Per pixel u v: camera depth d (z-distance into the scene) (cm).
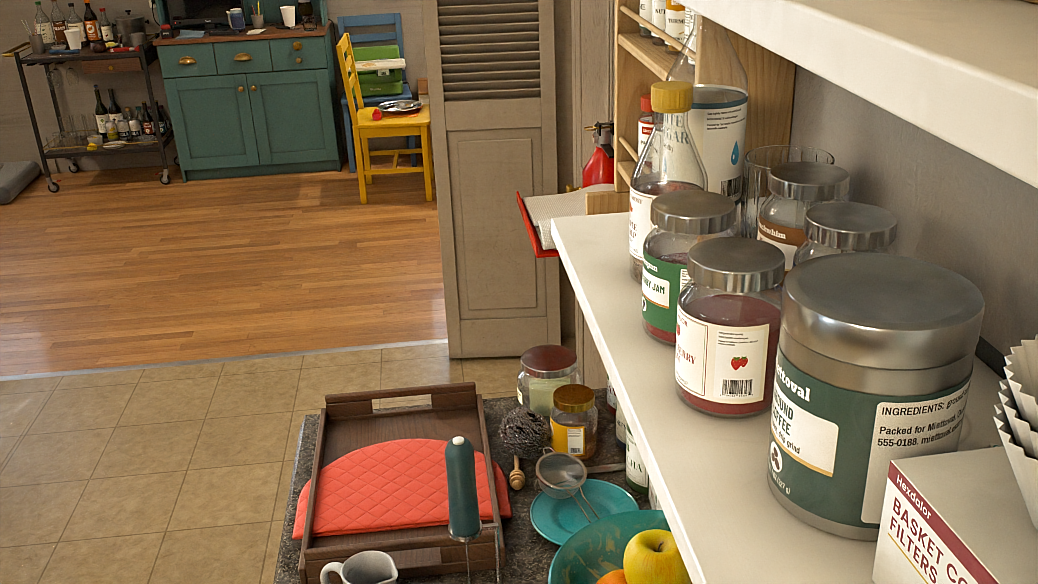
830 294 49.9
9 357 377.9
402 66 554.5
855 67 27.4
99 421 331.0
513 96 318.7
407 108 535.6
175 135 564.0
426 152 516.7
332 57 593.2
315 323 394.5
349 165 580.5
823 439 50.1
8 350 383.6
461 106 318.2
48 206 548.3
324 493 134.1
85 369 365.9
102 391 350.0
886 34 25.8
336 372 355.8
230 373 358.5
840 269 52.8
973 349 48.1
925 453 49.0
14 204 554.3
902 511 44.9
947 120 22.9
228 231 498.3
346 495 133.5
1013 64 21.8
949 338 46.3
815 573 49.4
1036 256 61.7
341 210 520.9
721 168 87.4
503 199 332.5
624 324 76.2
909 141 76.7
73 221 522.8
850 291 50.1
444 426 150.5
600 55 203.2
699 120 85.6
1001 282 65.8
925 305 48.3
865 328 46.4
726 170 87.7
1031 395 40.5
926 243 75.4
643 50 122.6
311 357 367.4
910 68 24.4
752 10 35.4
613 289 82.3
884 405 47.7
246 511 281.4
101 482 297.8
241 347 377.5
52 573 259.9
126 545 269.4
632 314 77.8
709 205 69.8
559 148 340.7
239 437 318.0
